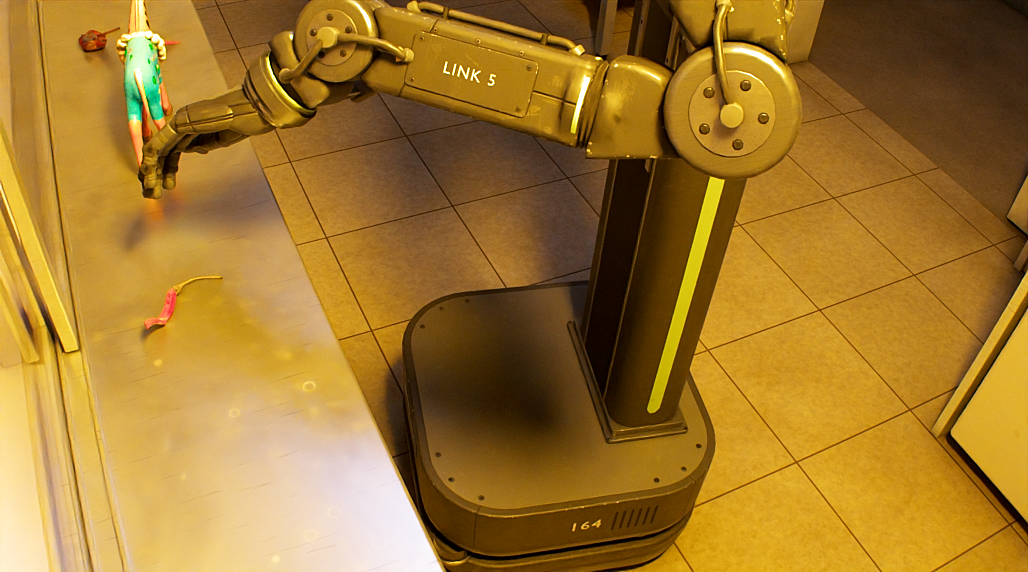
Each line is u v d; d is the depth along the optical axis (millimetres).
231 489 665
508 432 1322
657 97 610
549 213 2080
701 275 1113
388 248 1966
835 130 2414
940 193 2238
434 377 1390
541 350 1441
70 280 802
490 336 1457
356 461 691
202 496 659
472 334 1458
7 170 605
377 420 1633
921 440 1654
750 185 2204
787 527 1508
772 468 1597
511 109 642
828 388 1741
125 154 956
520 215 2069
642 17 1021
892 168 2303
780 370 1769
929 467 1608
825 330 1856
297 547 634
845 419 1685
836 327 1864
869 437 1656
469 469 1272
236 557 625
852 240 2075
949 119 2510
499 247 1987
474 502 1233
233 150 969
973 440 1555
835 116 2467
